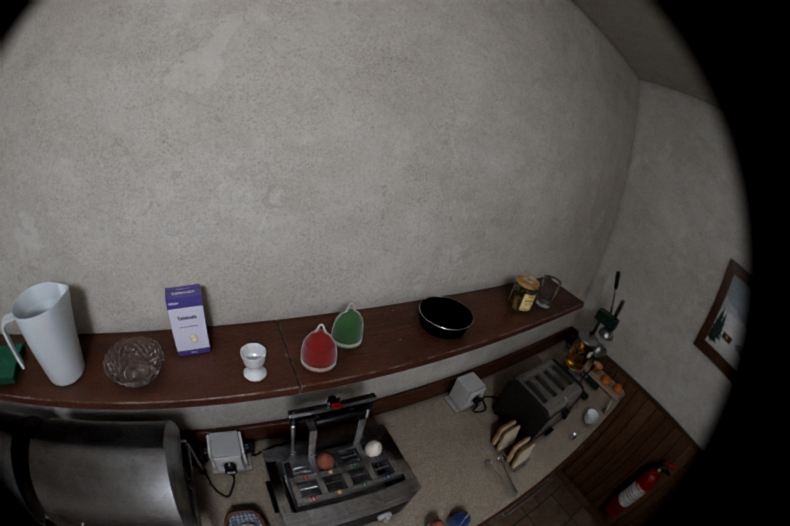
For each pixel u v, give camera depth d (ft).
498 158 2.621
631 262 4.001
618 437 3.782
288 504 1.912
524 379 3.449
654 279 3.526
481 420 3.623
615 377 4.172
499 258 3.251
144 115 1.508
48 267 1.589
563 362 3.856
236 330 2.333
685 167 2.654
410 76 1.997
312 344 1.996
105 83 1.295
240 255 2.177
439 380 3.921
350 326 2.235
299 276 2.433
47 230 1.493
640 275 3.818
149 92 1.454
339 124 2.004
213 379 1.858
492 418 3.646
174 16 1.274
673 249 3.119
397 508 2.274
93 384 1.529
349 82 1.885
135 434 1.666
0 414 1.178
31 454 1.049
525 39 2.116
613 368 4.249
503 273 3.407
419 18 1.787
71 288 1.737
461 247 2.938
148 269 1.949
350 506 1.955
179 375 1.822
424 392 3.832
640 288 3.817
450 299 2.828
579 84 2.590
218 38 1.459
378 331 2.537
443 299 2.844
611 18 1.843
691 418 2.251
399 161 2.290
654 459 2.757
